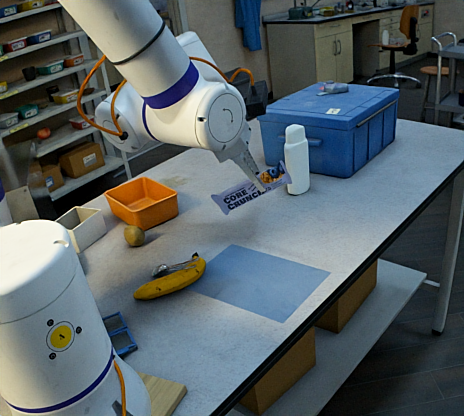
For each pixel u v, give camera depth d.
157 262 0.989
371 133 1.250
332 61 4.582
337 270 0.912
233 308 0.851
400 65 5.957
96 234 1.085
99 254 1.040
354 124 1.141
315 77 4.504
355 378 1.845
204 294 0.889
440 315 1.915
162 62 0.552
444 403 1.712
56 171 3.025
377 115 1.246
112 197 1.170
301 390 1.487
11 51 2.406
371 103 1.213
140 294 0.876
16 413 0.550
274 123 1.219
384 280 1.875
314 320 0.839
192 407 0.688
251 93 0.804
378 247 0.965
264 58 4.664
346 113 1.151
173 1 3.535
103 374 0.568
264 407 1.424
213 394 0.704
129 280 0.948
